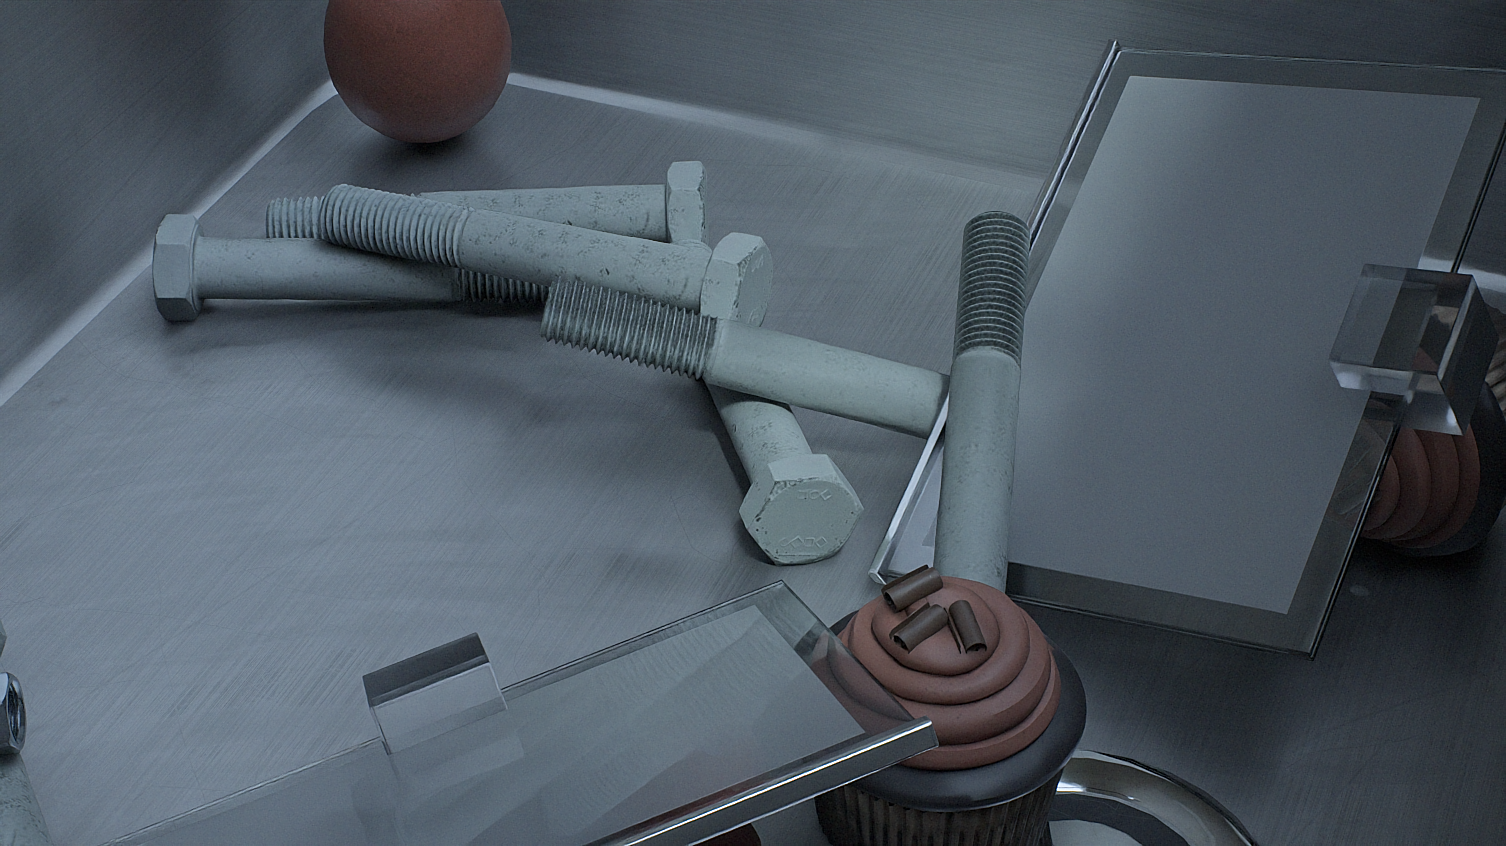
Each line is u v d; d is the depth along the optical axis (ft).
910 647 1.807
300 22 2.772
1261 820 1.951
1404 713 2.044
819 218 2.622
